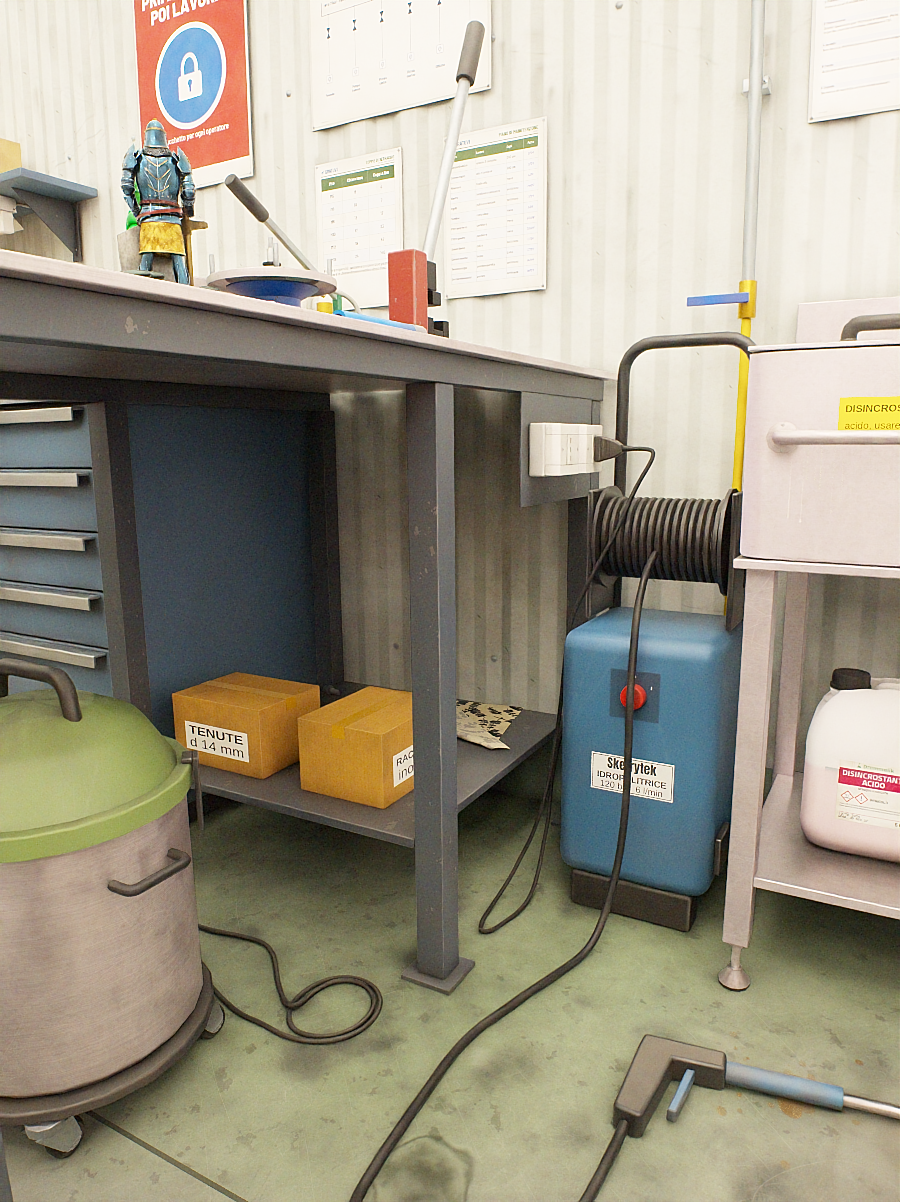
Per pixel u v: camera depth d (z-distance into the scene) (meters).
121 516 1.356
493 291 1.629
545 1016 1.107
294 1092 0.977
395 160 1.682
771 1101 0.951
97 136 2.091
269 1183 0.851
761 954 1.233
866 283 1.319
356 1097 0.969
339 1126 0.926
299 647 1.934
